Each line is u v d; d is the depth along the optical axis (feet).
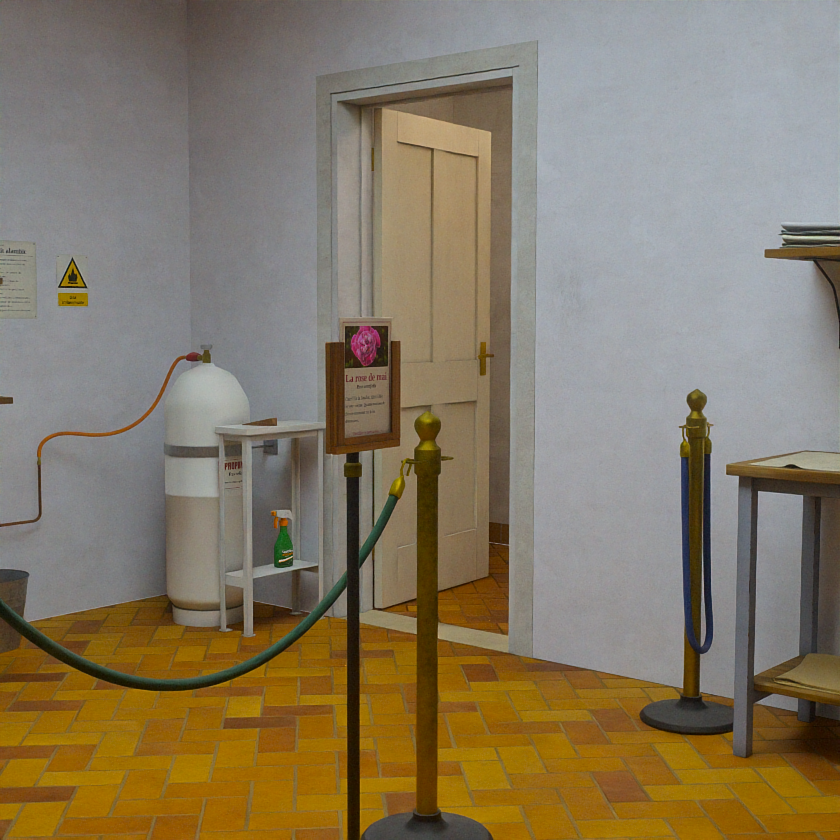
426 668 9.672
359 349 7.233
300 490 17.550
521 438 15.133
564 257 14.630
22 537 16.880
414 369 18.024
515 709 13.239
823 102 12.620
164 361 18.469
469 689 13.947
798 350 12.931
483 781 11.170
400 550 17.948
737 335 13.341
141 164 17.991
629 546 14.310
